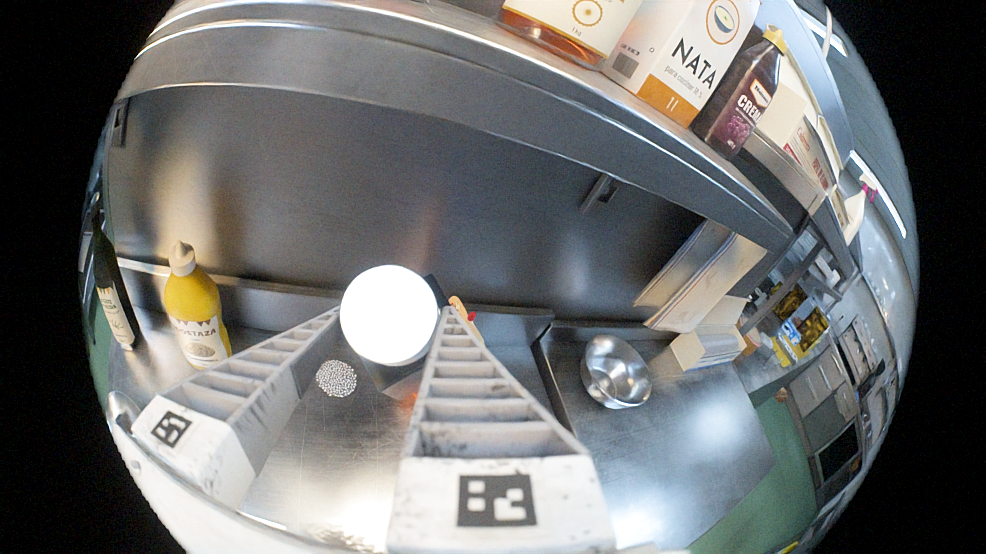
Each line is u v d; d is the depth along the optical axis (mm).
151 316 387
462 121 149
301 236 444
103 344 679
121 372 275
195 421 59
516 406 87
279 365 106
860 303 2501
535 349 764
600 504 54
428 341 141
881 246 2169
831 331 2672
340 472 422
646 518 528
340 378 529
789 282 932
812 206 303
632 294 777
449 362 109
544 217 542
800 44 356
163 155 274
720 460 709
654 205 584
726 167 248
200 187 333
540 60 139
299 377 104
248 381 85
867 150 1472
